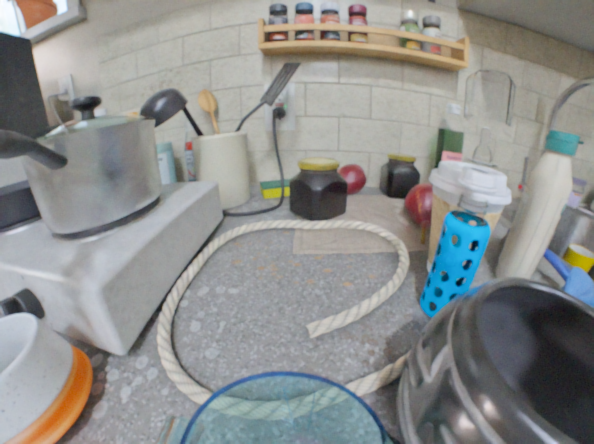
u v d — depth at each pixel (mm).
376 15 382
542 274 223
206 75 463
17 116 290
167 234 213
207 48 431
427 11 362
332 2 340
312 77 464
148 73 452
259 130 525
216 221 343
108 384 118
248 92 484
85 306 120
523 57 370
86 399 94
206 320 194
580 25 256
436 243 229
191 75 461
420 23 379
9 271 122
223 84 474
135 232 188
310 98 487
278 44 378
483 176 132
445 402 58
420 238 327
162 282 200
